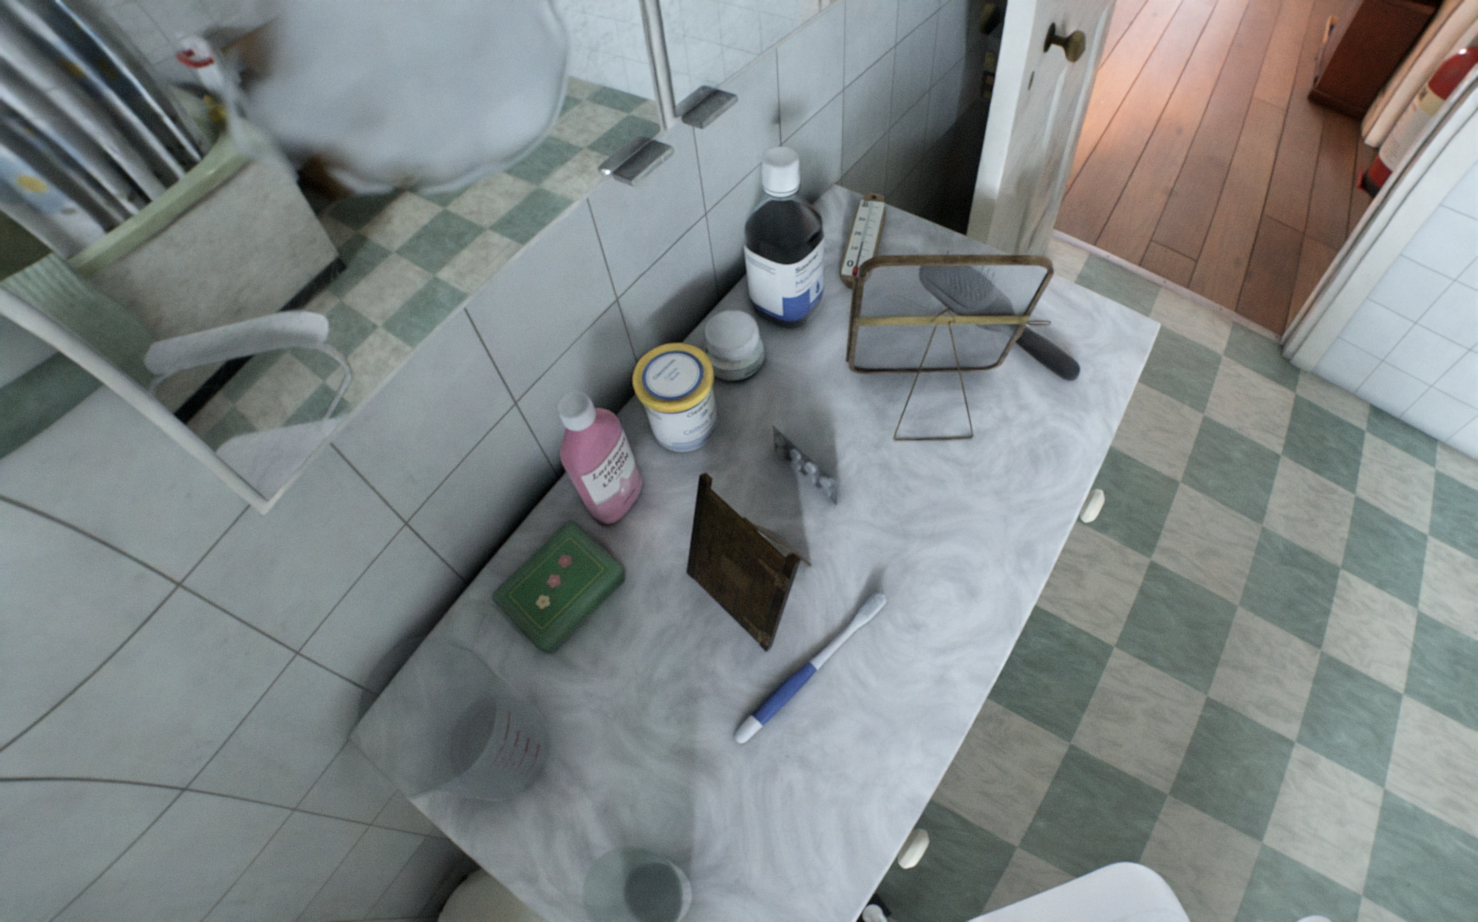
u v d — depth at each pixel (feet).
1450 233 4.348
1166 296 6.434
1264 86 8.558
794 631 2.225
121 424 1.151
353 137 0.832
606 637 2.224
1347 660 4.566
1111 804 4.201
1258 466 5.456
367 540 1.913
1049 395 2.661
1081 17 3.725
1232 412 5.738
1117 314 2.867
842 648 2.193
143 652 1.364
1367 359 5.484
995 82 3.149
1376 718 4.324
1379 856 3.854
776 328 2.856
